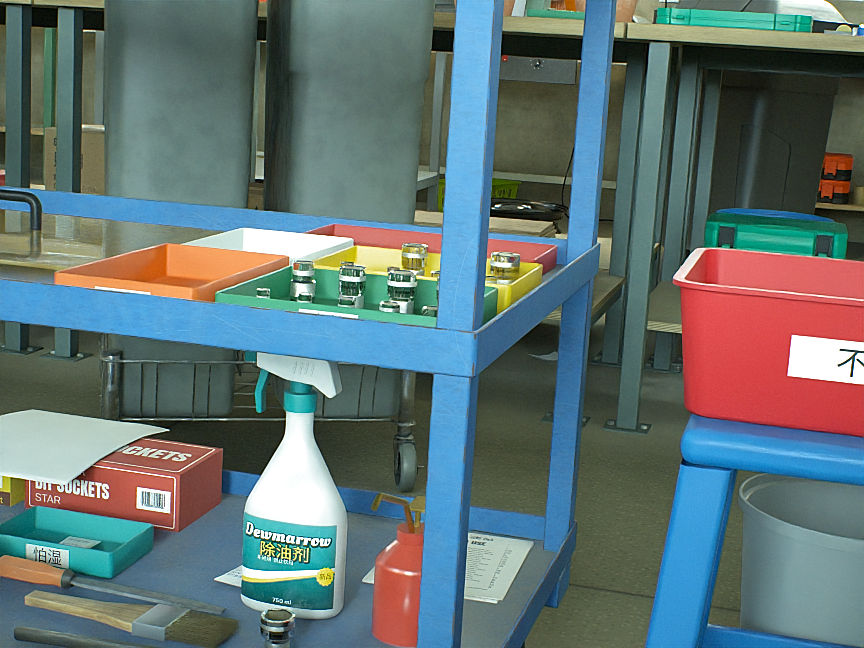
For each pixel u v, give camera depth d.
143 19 2.177
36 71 7.154
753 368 1.108
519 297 1.324
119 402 2.313
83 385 2.961
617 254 3.415
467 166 1.047
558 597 1.593
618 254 3.415
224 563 1.556
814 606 1.394
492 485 2.455
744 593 1.484
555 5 3.495
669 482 2.534
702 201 4.032
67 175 3.108
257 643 1.357
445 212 1.058
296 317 1.100
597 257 1.595
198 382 2.324
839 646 1.368
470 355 1.067
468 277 1.061
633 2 3.041
